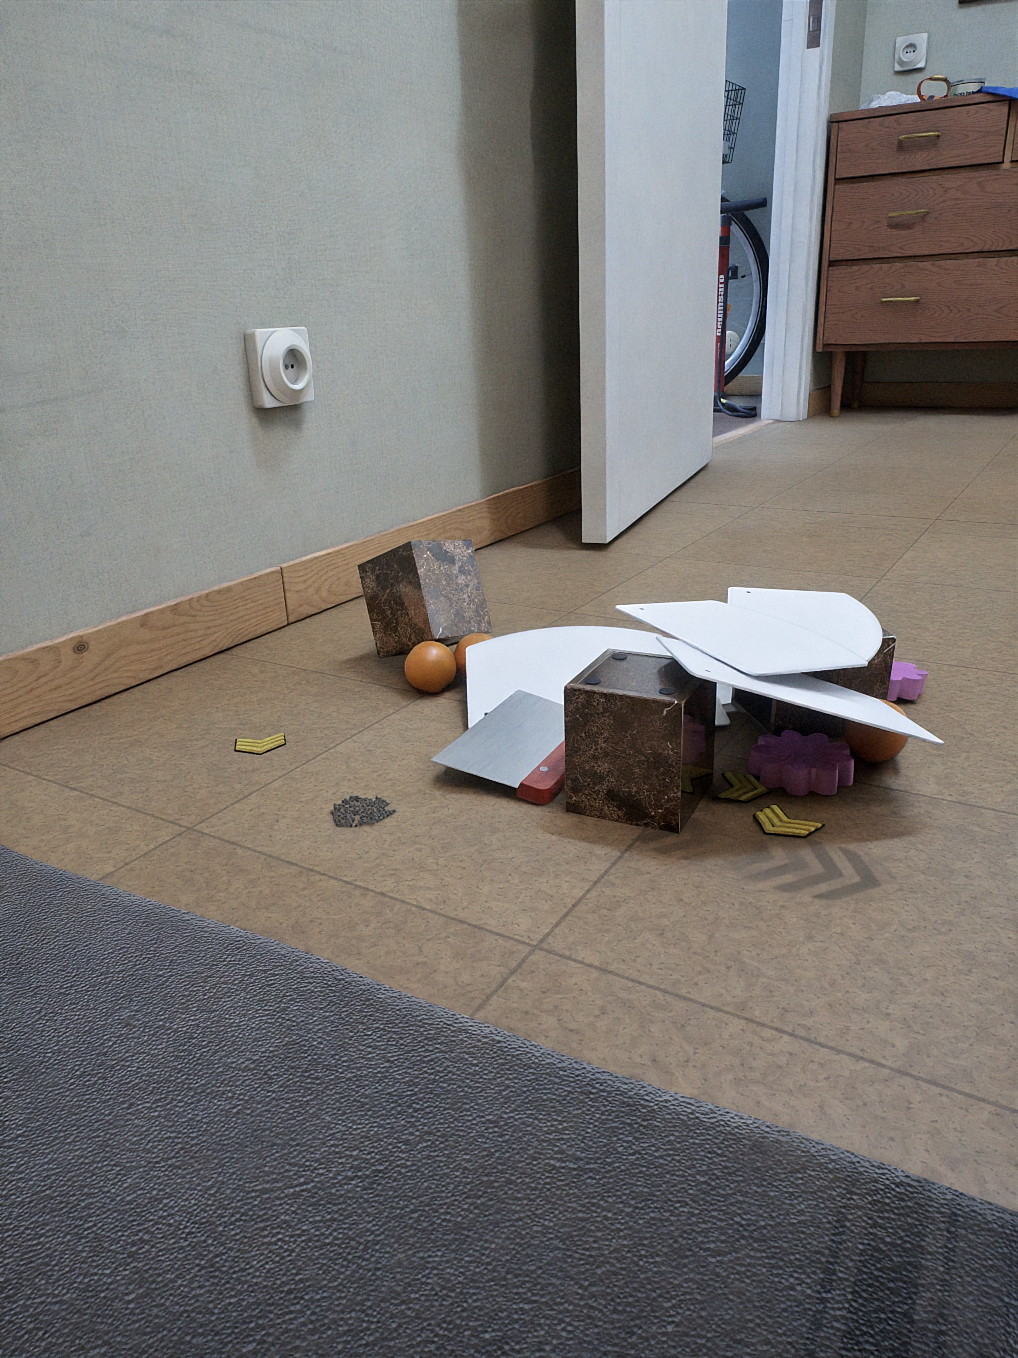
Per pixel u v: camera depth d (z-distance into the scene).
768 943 0.574
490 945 0.583
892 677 0.884
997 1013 0.511
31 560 0.912
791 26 2.554
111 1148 0.446
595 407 1.415
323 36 1.112
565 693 0.697
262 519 1.150
